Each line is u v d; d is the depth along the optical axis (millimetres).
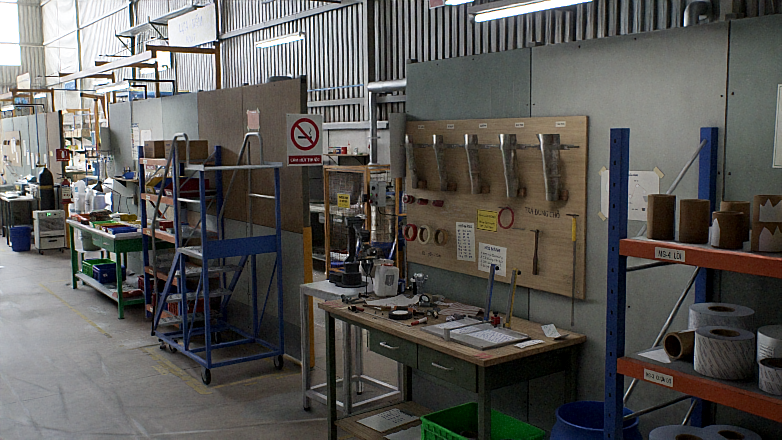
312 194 10697
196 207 7416
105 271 8414
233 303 6847
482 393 3216
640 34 3160
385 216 8434
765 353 2518
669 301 3141
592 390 3511
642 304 3251
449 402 4388
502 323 3637
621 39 3239
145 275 7470
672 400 2919
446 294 4338
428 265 4426
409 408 4494
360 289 4702
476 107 4015
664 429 2758
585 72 3409
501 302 3968
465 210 4121
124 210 9408
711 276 2964
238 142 6504
